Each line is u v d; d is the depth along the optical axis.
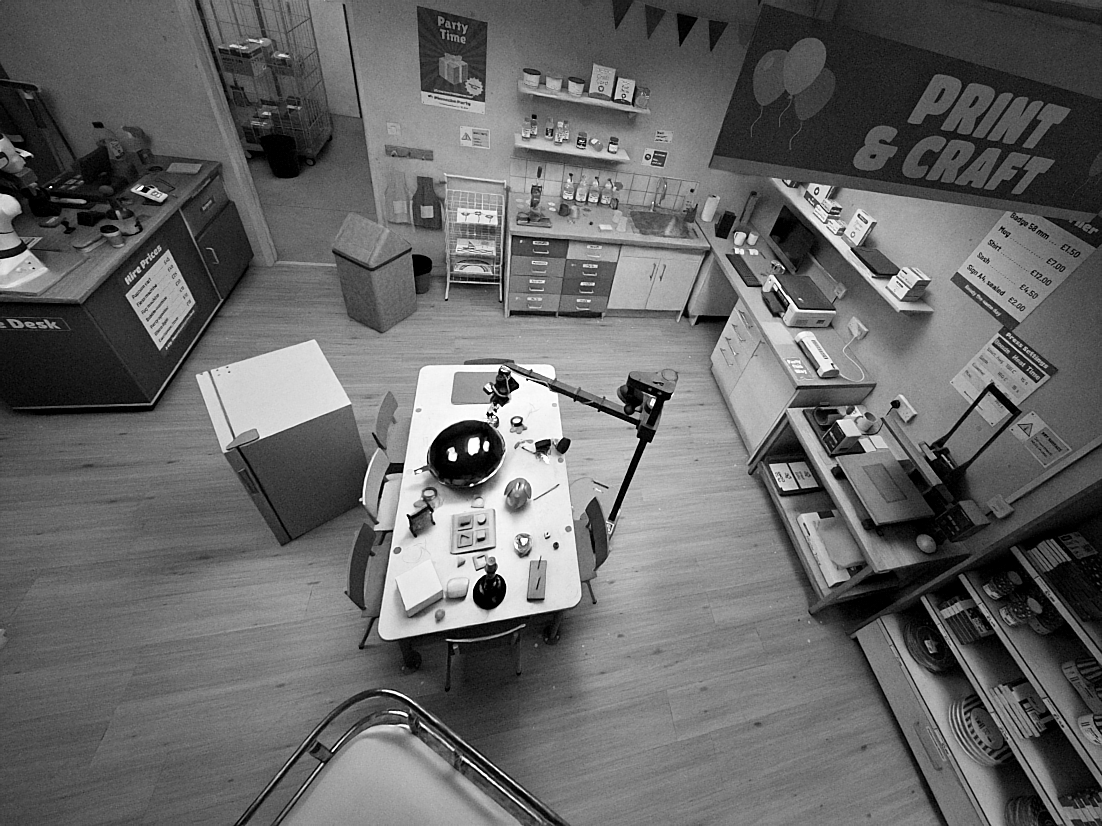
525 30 3.046
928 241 2.637
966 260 2.421
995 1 2.315
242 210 3.408
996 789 1.945
